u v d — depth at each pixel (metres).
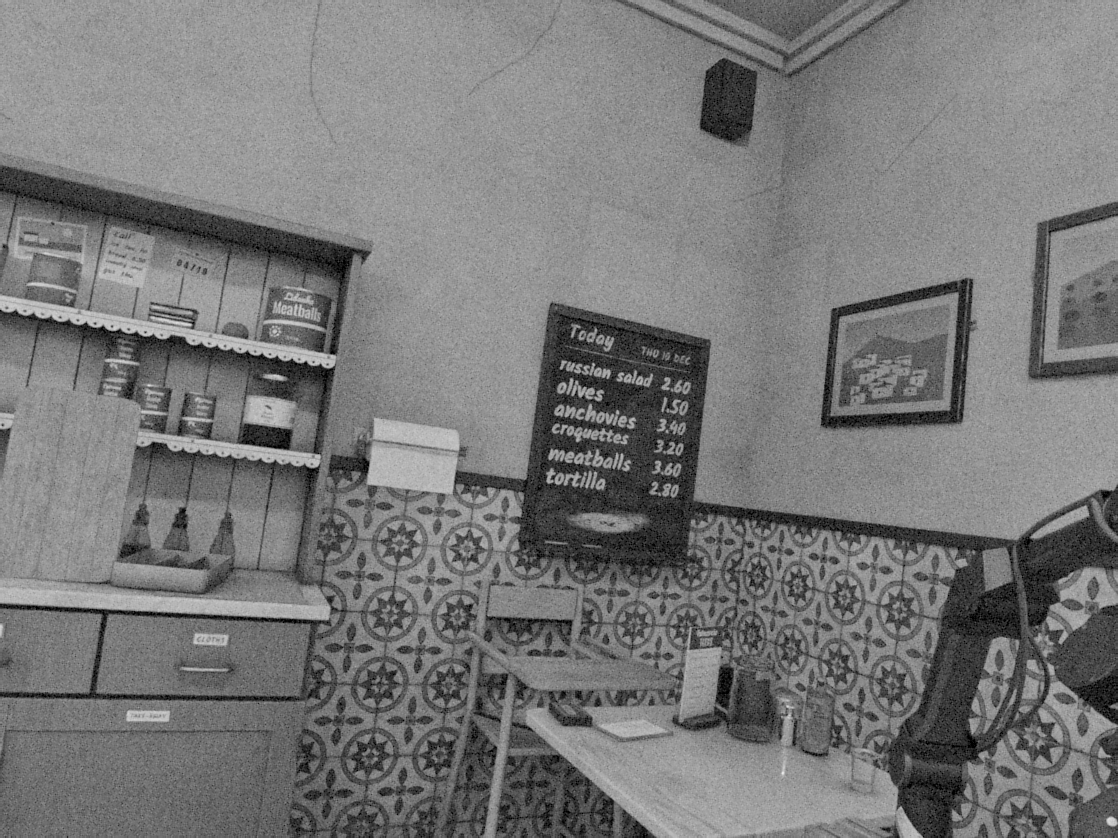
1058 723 1.565
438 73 2.205
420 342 2.161
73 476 1.474
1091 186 1.677
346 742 2.041
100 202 1.719
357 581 2.067
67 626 1.389
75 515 1.474
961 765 0.930
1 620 1.345
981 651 0.880
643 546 2.417
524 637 2.272
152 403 1.713
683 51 2.581
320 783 2.008
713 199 2.616
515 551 2.267
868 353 2.215
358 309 2.089
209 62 1.939
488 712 2.092
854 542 2.166
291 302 1.833
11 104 1.748
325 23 2.069
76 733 1.393
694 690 1.602
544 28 2.357
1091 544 0.654
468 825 2.180
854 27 2.452
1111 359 1.563
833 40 2.541
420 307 2.164
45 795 1.367
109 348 1.722
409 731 2.115
